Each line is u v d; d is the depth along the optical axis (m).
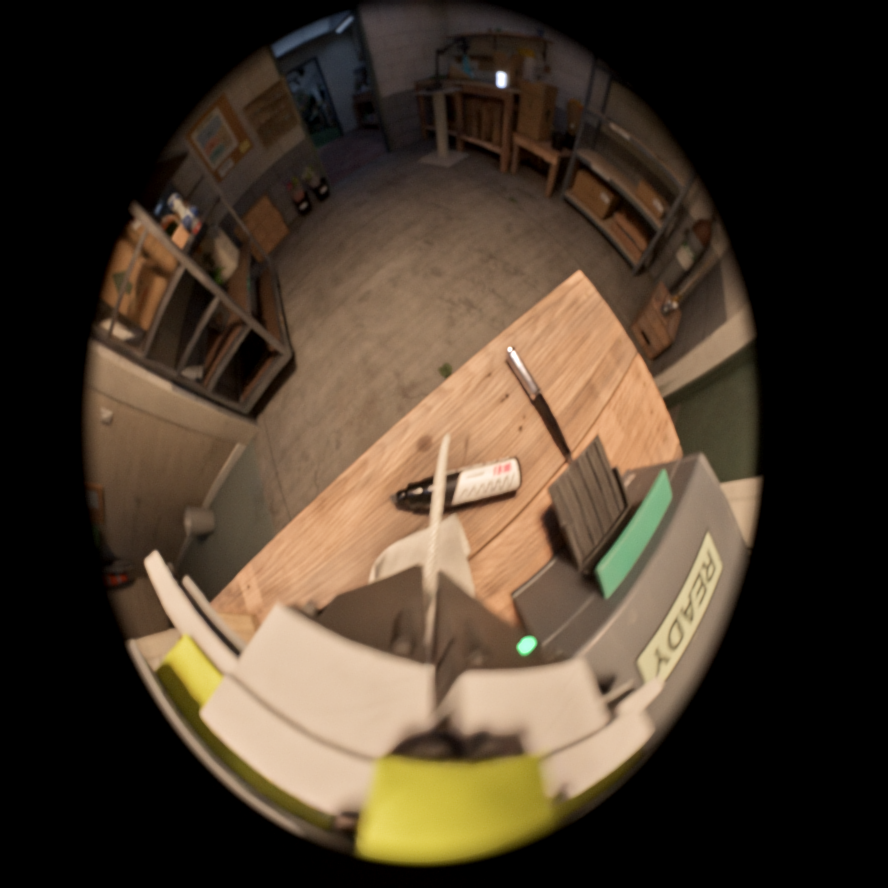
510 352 0.202
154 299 0.332
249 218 1.418
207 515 1.236
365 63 0.805
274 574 0.210
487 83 0.781
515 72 0.579
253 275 1.922
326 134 3.631
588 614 0.080
